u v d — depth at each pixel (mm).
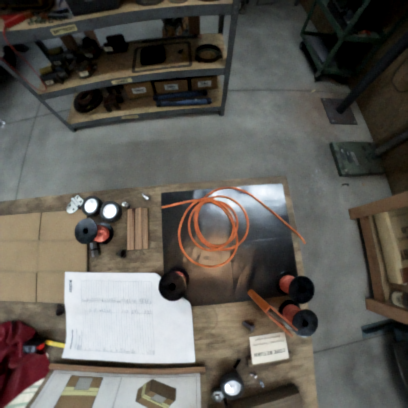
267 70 1796
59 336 428
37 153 1543
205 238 503
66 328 435
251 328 431
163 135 1573
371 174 1466
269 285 471
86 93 1506
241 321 448
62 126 1618
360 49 1511
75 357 400
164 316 450
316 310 1206
